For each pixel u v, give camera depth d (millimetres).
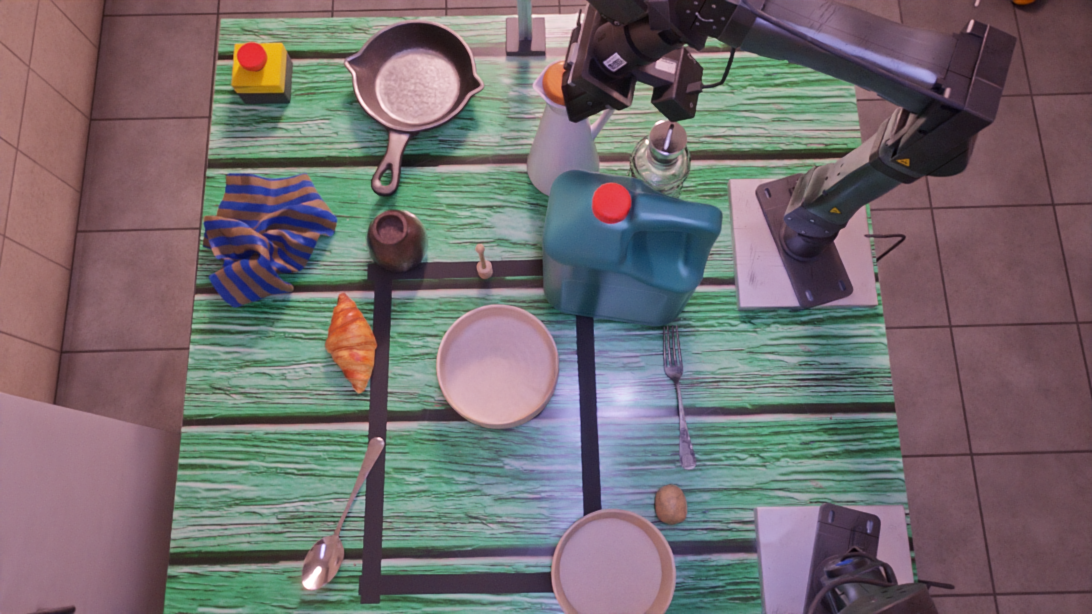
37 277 1863
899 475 1085
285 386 1113
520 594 1045
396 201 1183
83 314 1967
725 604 1043
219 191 1186
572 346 1129
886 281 1994
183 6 2186
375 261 1125
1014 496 1863
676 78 897
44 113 1908
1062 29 2175
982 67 700
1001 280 1995
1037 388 1927
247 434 1096
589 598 1036
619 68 868
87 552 1358
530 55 1243
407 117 1211
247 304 1143
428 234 1170
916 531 1843
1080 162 2076
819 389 1114
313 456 1089
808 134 1212
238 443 1093
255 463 1087
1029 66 2146
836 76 749
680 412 1095
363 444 1093
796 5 726
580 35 891
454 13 2183
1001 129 2099
